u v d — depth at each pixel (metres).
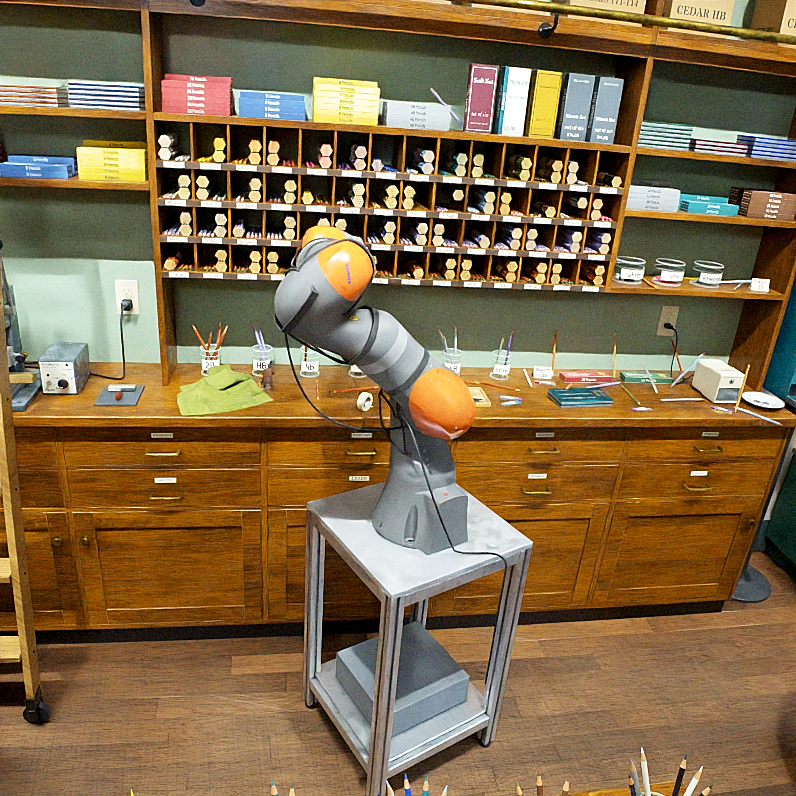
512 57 2.088
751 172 2.351
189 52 1.954
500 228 2.231
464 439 2.162
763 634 2.596
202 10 1.743
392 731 1.880
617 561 2.477
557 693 2.269
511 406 2.199
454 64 2.073
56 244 2.117
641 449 2.279
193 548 2.190
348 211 2.011
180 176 1.908
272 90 2.029
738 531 2.498
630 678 2.350
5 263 2.116
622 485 2.329
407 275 2.162
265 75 2.009
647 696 2.278
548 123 2.055
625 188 2.103
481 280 2.174
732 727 2.174
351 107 1.933
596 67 2.135
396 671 1.652
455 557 1.678
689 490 2.340
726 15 1.959
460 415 1.557
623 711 2.213
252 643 2.380
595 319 2.496
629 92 2.061
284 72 2.014
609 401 2.248
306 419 2.018
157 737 1.997
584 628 2.571
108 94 1.837
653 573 2.528
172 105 1.861
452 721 1.956
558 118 2.184
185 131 2.040
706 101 2.227
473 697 2.043
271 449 2.077
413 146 2.156
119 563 2.173
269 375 2.147
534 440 2.201
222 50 1.965
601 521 2.379
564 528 2.377
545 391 2.338
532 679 2.319
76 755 1.914
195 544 2.185
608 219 2.158
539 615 2.560
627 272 2.270
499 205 2.092
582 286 2.217
